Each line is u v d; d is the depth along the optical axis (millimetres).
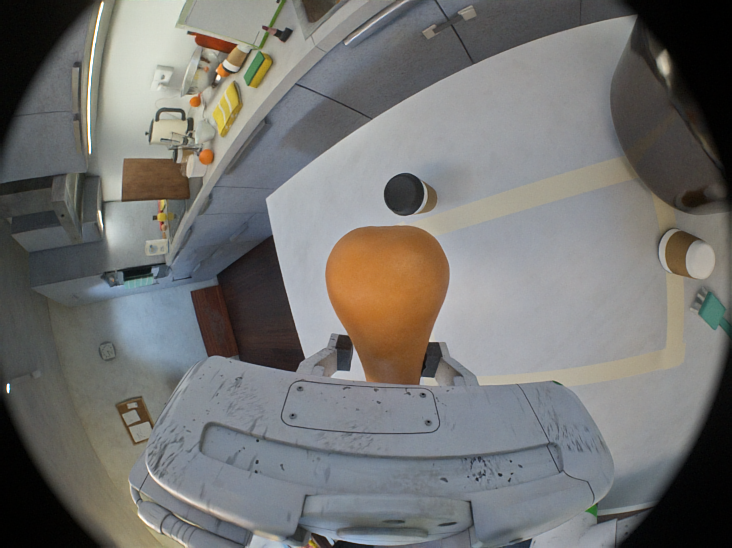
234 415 82
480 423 83
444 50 489
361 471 69
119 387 1871
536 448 69
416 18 374
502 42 444
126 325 2152
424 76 598
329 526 53
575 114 247
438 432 81
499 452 70
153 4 349
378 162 490
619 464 215
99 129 738
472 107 352
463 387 104
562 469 55
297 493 57
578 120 247
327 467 69
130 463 1594
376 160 492
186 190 985
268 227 1741
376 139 483
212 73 669
